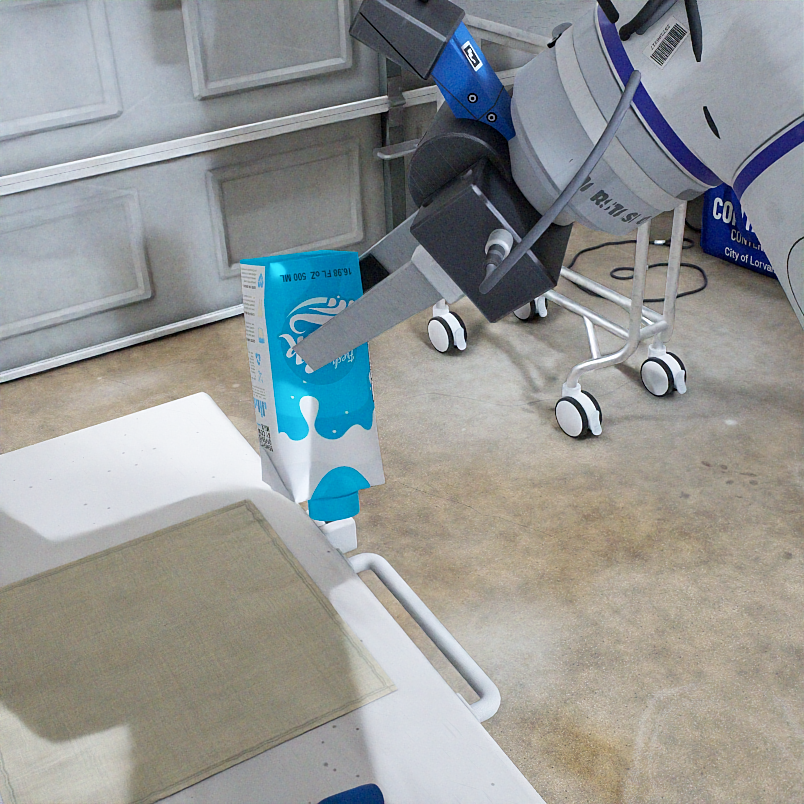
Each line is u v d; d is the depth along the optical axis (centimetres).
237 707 85.4
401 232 62.0
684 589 220.2
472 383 288.7
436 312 298.6
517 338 308.0
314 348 58.9
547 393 283.4
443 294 53.5
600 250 354.3
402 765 80.3
